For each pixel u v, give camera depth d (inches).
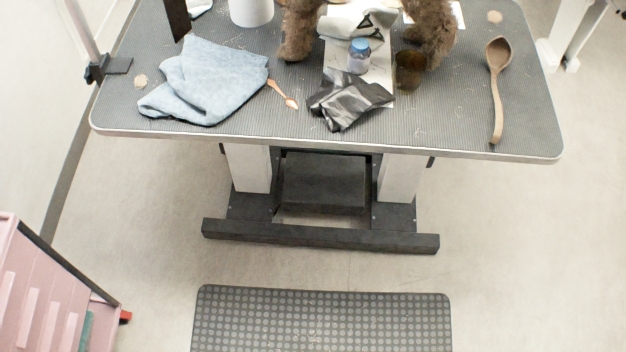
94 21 80.36
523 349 61.27
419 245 67.43
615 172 76.71
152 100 42.06
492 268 68.27
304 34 42.42
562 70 90.38
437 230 71.98
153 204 75.35
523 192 75.10
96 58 45.03
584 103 85.55
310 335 63.63
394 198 70.19
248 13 47.34
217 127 42.11
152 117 42.93
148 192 76.55
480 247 70.20
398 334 63.31
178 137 42.56
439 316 64.42
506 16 50.21
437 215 73.35
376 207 70.91
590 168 77.30
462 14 50.16
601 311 63.22
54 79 69.43
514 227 71.76
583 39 81.93
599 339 60.87
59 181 73.47
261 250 70.93
